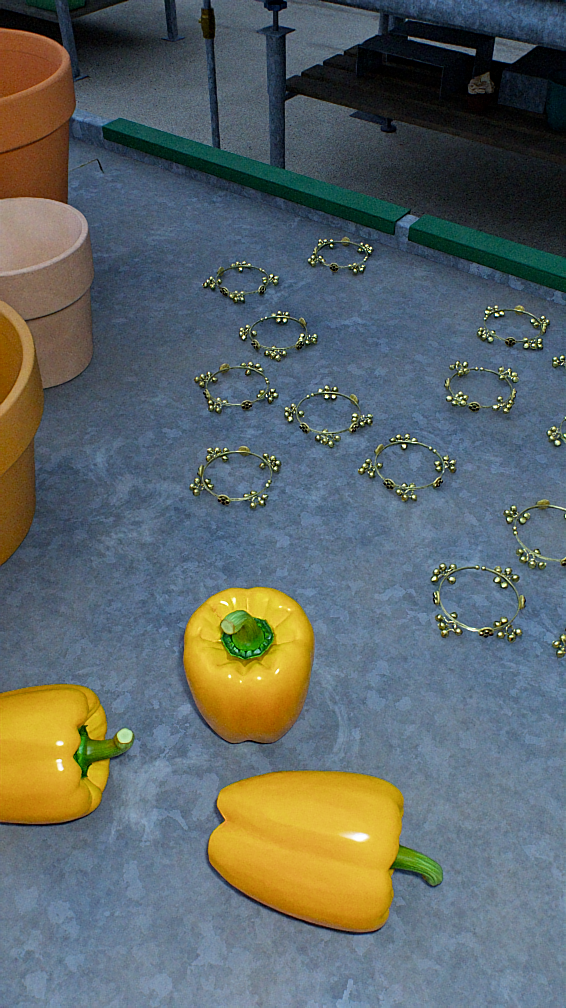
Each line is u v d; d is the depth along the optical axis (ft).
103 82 11.199
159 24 12.956
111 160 3.947
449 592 2.124
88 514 2.320
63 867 1.644
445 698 1.908
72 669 1.965
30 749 1.534
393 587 2.136
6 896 1.606
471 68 8.541
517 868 1.641
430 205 8.677
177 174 3.839
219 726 1.679
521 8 6.007
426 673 1.955
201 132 10.018
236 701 1.578
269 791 1.495
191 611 2.084
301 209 3.533
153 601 2.106
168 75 11.381
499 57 11.862
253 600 1.692
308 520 2.302
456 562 2.194
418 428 2.575
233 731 1.681
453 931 1.560
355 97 7.911
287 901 1.437
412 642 2.017
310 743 1.830
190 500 2.357
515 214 8.533
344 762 1.799
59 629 2.046
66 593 2.124
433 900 1.599
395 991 1.490
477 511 2.325
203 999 1.482
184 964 1.522
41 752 1.533
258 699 1.569
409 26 8.478
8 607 2.094
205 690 1.588
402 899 1.600
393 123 10.198
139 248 3.361
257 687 1.556
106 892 1.611
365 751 1.817
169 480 2.415
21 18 13.185
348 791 1.473
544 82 7.447
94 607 2.093
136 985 1.498
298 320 2.956
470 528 2.280
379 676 1.950
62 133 2.821
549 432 2.532
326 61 8.615
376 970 1.514
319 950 1.538
